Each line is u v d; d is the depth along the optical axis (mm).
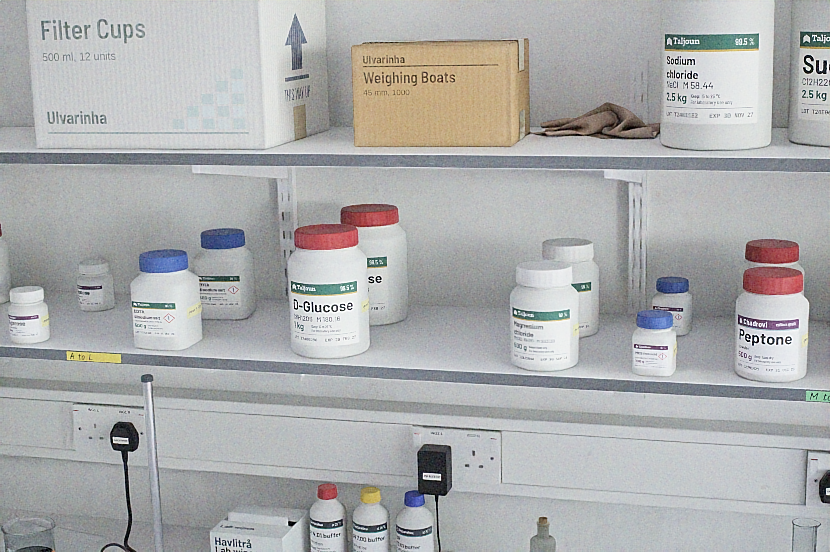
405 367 1796
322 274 1818
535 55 2040
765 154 1637
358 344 1857
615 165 1661
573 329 1760
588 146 1768
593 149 1733
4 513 2459
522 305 1750
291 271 1845
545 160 1684
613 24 1999
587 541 2180
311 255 1828
